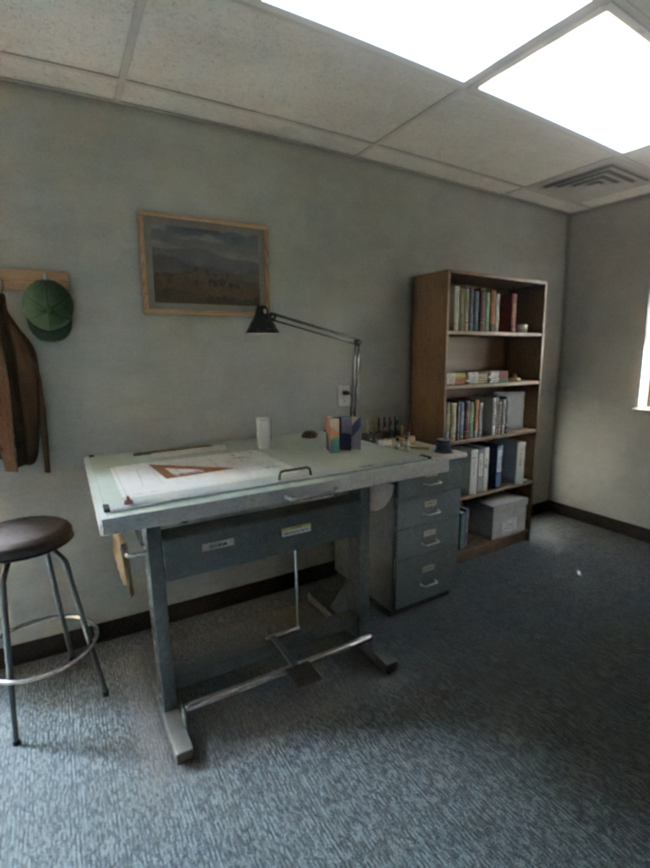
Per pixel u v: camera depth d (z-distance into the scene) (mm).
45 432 1851
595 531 3437
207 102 1878
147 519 1200
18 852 1192
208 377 2239
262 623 2316
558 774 1433
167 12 1355
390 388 2826
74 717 1689
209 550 1638
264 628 2273
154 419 2137
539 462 3737
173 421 2183
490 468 3038
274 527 1761
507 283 2929
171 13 1360
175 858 1193
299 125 2094
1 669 1947
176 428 2196
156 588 1564
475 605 2457
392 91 1822
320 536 1878
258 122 2067
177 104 1894
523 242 3255
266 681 1729
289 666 1786
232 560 1691
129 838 1245
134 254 1987
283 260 2346
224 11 1360
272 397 2430
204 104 1901
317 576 2749
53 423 1924
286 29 1449
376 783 1423
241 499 1330
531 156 2438
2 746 1545
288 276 2373
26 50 1497
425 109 1963
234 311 2240
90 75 1662
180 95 1819
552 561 2957
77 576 2061
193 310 2137
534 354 3097
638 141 2207
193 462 1810
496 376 2925
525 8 1335
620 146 2271
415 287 2762
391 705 1755
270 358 2391
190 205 2074
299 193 2335
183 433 2216
